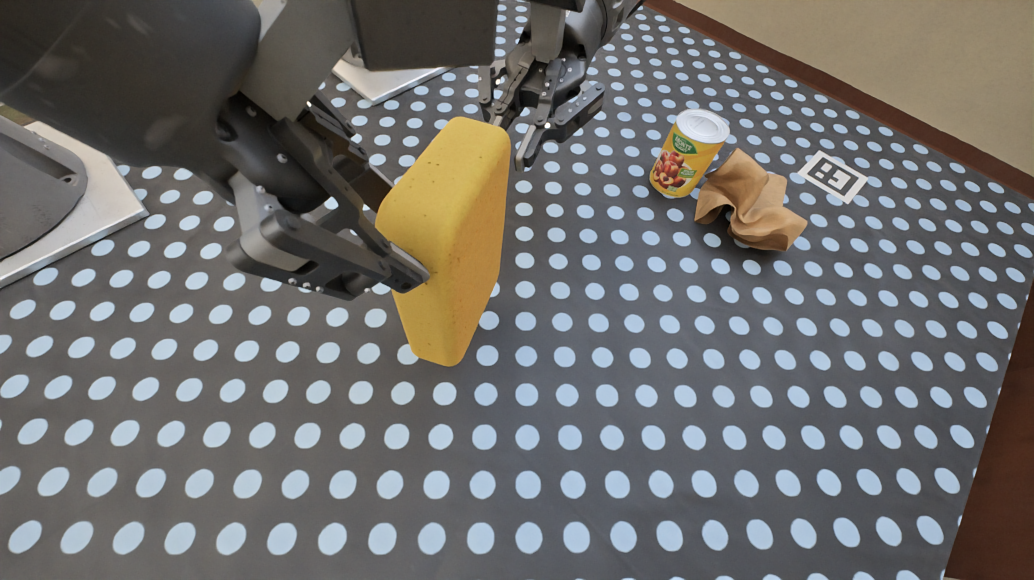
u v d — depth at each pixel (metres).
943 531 0.372
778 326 0.476
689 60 0.767
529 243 0.517
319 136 0.175
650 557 0.348
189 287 0.454
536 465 0.381
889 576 0.351
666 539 0.356
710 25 1.222
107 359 0.406
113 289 0.447
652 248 0.525
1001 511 0.926
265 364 0.414
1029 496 0.900
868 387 0.443
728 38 1.208
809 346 0.465
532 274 0.492
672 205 0.567
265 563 0.329
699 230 0.546
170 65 0.099
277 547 0.335
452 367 0.425
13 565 0.316
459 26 0.116
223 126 0.118
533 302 0.472
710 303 0.487
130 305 0.438
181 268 0.466
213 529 0.338
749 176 0.515
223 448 0.371
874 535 0.367
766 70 0.767
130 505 0.343
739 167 0.514
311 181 0.149
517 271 0.493
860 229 0.566
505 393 0.415
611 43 0.781
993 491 0.977
